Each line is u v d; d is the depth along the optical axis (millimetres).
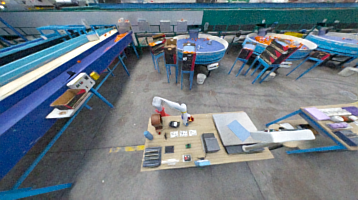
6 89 1125
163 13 3138
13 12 2844
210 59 2515
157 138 1036
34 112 942
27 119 895
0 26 3079
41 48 1847
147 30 3361
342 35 3708
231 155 922
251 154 927
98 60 1791
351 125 1143
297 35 3536
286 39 3399
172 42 2281
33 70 1419
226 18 3389
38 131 961
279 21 3599
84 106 2034
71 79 1297
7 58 1572
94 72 1621
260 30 3600
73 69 1674
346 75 3080
